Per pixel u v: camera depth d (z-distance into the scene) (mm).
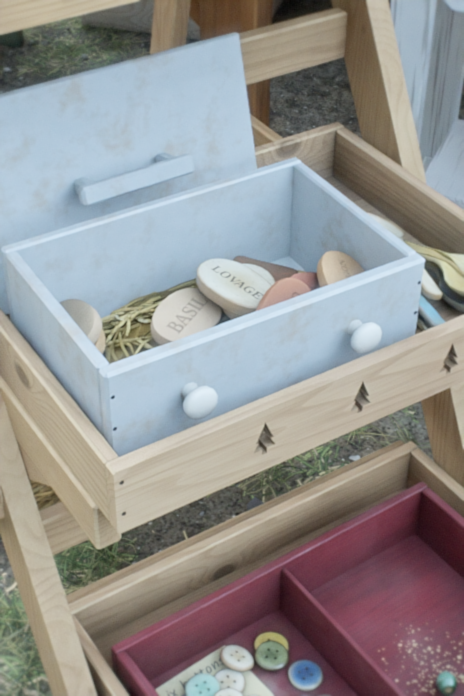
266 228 913
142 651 922
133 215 838
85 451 730
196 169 934
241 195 881
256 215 900
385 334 818
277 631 988
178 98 907
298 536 1070
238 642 979
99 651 977
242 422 737
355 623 995
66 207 886
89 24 2100
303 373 794
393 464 1093
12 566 907
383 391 799
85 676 897
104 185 861
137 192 913
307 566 996
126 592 974
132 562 1160
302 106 1885
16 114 845
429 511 1040
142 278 875
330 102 1896
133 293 878
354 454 1279
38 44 2050
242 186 877
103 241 837
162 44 1318
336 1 988
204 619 948
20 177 860
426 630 990
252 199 889
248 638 982
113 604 973
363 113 1009
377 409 806
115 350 826
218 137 936
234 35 917
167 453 714
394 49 972
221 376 754
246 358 757
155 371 720
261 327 748
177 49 896
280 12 2161
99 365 709
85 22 2100
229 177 874
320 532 1079
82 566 1152
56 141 866
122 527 729
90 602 957
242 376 764
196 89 913
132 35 2068
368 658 907
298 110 1874
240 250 911
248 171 959
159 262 875
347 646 924
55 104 858
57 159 871
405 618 999
